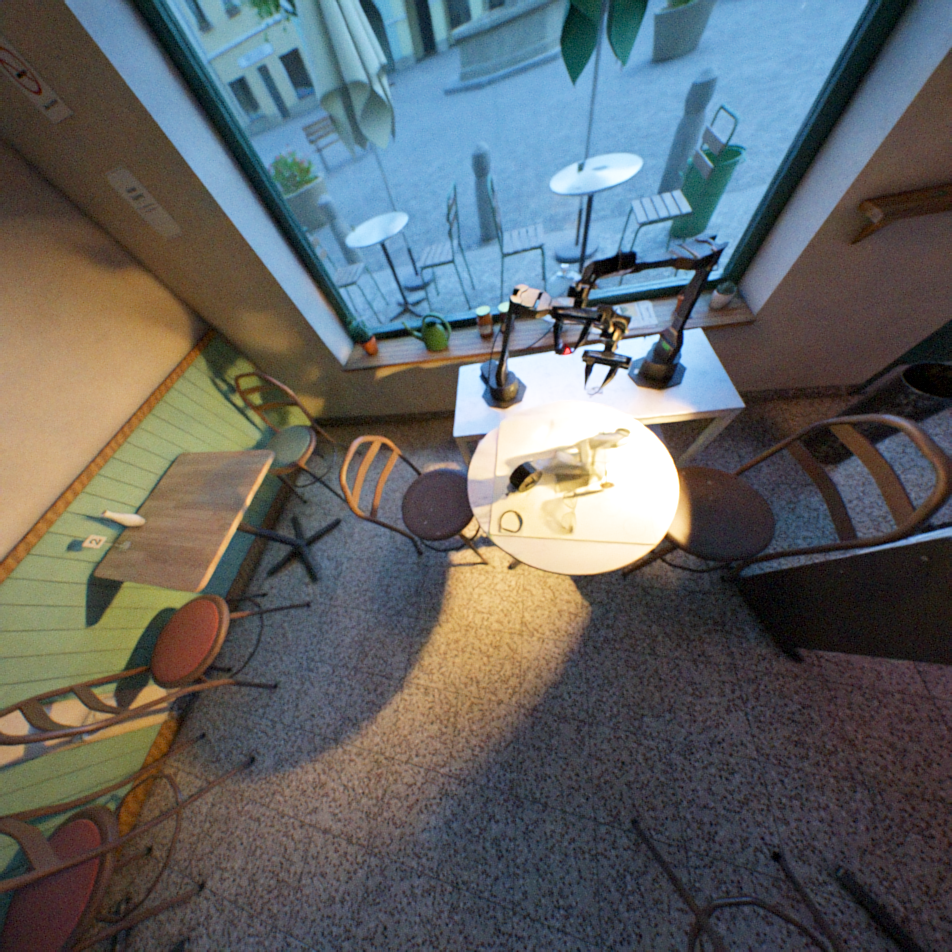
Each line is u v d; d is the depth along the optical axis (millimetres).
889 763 913
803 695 1029
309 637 1571
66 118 924
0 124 957
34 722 880
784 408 1564
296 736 1350
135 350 1326
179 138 963
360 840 1121
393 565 1662
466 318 1641
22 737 793
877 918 778
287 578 1791
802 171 986
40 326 1072
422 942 961
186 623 1261
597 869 949
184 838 1260
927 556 630
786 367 1411
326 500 2031
